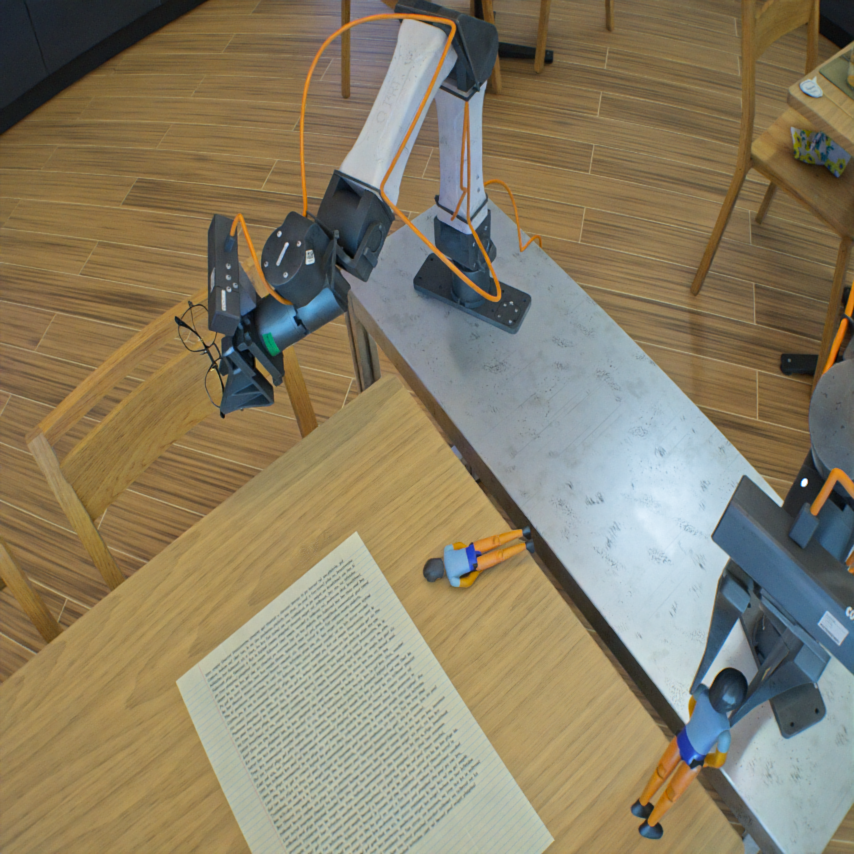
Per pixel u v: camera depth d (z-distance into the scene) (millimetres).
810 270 2227
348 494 1021
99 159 2842
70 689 894
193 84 3055
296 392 1294
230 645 917
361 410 1092
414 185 2544
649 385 1089
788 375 2014
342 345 2190
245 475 1981
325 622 926
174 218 2574
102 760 844
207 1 3493
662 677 865
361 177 826
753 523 377
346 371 2138
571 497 1004
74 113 3078
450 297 1194
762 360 2052
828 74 1495
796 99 1452
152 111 2981
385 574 955
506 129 2678
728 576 438
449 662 889
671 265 2267
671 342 2108
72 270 2492
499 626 908
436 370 1132
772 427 1933
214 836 795
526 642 894
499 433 1065
